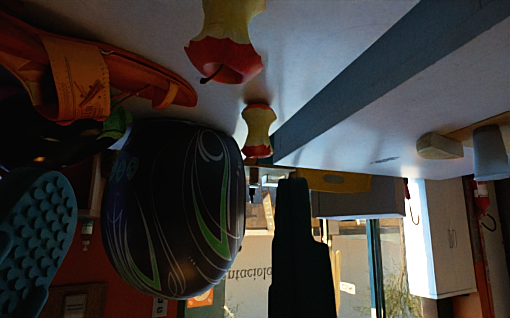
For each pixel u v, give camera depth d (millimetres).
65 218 97
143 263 434
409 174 1064
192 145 488
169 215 435
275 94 426
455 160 865
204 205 467
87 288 1694
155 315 1833
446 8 353
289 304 69
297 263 76
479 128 585
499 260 3743
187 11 264
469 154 799
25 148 313
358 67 510
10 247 74
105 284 1737
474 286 3389
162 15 268
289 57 337
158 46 312
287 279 73
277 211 97
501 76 391
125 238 429
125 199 434
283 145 807
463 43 324
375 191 1364
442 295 3108
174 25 282
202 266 474
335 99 573
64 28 282
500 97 454
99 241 1780
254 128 444
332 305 70
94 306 1700
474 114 520
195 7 260
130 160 459
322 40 309
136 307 1805
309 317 67
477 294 3408
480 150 576
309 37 304
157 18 272
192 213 452
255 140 434
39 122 320
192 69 357
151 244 429
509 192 4144
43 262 88
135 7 258
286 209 89
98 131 374
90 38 297
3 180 82
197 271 472
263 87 405
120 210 434
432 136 606
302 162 843
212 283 522
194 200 458
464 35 323
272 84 398
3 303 75
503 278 3710
